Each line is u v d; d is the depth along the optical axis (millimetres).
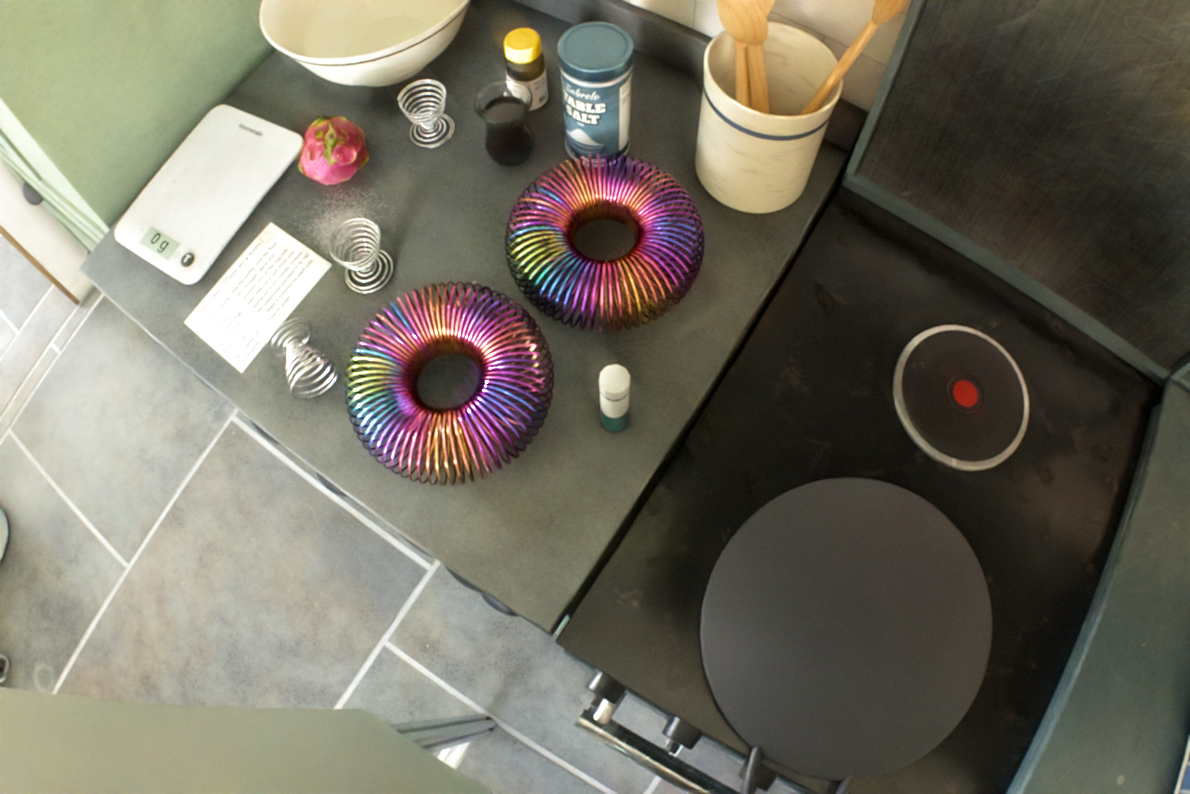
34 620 1502
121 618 1518
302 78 905
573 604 705
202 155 841
